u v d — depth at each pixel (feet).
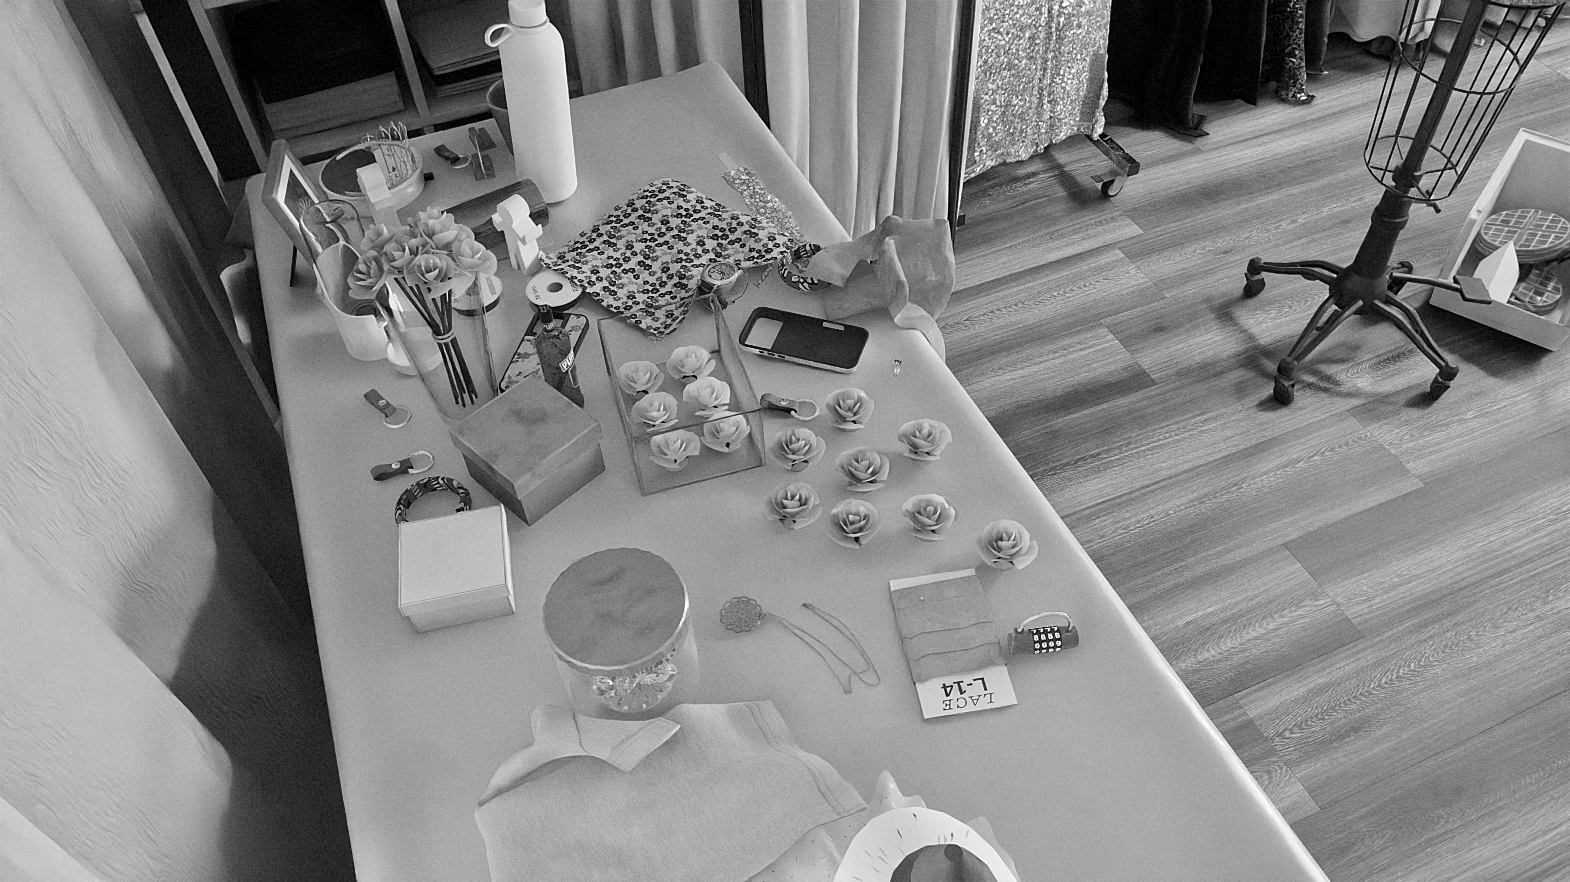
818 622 3.802
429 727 3.587
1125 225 9.152
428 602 3.700
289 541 6.023
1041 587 3.859
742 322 4.816
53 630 2.776
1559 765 5.962
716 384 4.422
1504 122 9.962
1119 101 10.375
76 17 6.518
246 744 4.461
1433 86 10.385
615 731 3.311
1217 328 8.307
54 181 4.074
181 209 7.667
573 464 4.123
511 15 4.823
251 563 4.725
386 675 3.712
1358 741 6.100
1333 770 5.995
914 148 7.522
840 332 4.734
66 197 4.139
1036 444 7.611
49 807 2.638
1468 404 7.718
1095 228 9.139
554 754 3.285
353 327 4.601
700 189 5.466
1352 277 7.608
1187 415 7.740
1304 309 8.413
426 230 3.997
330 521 4.143
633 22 6.851
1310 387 7.876
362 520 4.158
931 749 3.480
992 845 3.272
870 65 7.019
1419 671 6.368
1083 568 3.891
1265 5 9.516
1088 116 9.070
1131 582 6.843
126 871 2.924
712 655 3.730
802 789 3.244
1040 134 8.874
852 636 3.758
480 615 3.830
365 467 4.336
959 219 8.733
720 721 3.492
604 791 3.303
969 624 3.728
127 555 3.801
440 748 3.537
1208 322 8.354
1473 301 7.592
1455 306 8.064
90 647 2.934
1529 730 6.102
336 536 4.096
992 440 4.299
